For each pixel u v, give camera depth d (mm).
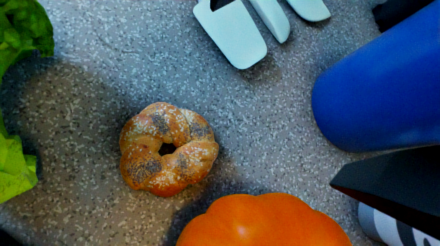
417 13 201
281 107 293
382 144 250
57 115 229
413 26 193
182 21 281
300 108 300
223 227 176
